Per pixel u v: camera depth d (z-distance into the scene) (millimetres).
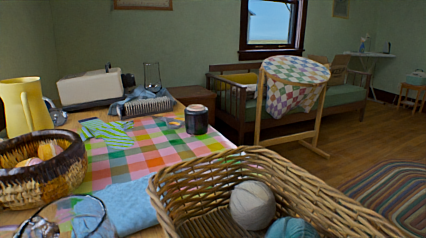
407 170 1858
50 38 1715
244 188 367
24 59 1058
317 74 1822
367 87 2863
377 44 3992
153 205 288
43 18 1530
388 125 2902
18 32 1045
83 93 924
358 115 3274
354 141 2455
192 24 2429
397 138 2509
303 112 2433
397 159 2048
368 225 267
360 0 3499
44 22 1547
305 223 301
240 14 2635
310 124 2924
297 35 3130
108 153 626
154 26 2265
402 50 3597
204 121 729
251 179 444
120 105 900
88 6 1944
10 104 535
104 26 2064
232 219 404
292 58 1984
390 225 244
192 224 388
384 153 2180
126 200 402
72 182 434
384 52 3719
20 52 1021
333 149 2282
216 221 395
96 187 484
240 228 384
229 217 403
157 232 378
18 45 1013
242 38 2722
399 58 3665
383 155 2143
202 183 404
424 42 3328
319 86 1768
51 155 484
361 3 3530
